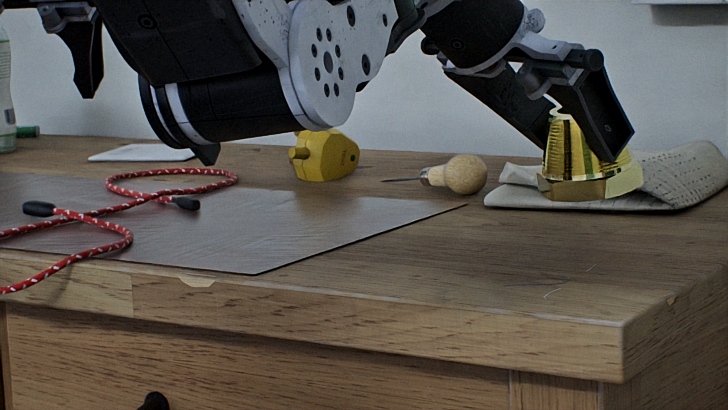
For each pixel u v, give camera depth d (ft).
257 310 2.928
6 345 3.532
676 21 4.323
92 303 3.174
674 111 4.370
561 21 4.522
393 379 2.888
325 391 2.984
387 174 4.296
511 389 2.720
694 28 4.296
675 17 4.322
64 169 4.655
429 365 2.837
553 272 2.911
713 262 2.949
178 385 3.201
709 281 2.860
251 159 4.728
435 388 2.838
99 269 3.147
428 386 2.846
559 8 4.519
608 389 2.641
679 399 3.125
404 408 2.885
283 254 3.167
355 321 2.802
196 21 1.973
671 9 4.325
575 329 2.550
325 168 4.193
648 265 2.943
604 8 4.439
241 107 2.121
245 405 3.106
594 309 2.601
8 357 3.535
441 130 4.816
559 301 2.670
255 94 2.101
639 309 2.589
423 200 3.795
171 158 4.732
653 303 2.633
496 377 2.759
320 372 2.983
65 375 3.387
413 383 2.864
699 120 4.333
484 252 3.130
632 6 4.389
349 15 2.250
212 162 2.255
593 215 3.515
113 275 3.127
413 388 2.866
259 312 2.927
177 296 3.038
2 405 3.572
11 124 5.105
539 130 3.134
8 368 3.542
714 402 3.320
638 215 3.494
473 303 2.679
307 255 3.147
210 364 3.141
